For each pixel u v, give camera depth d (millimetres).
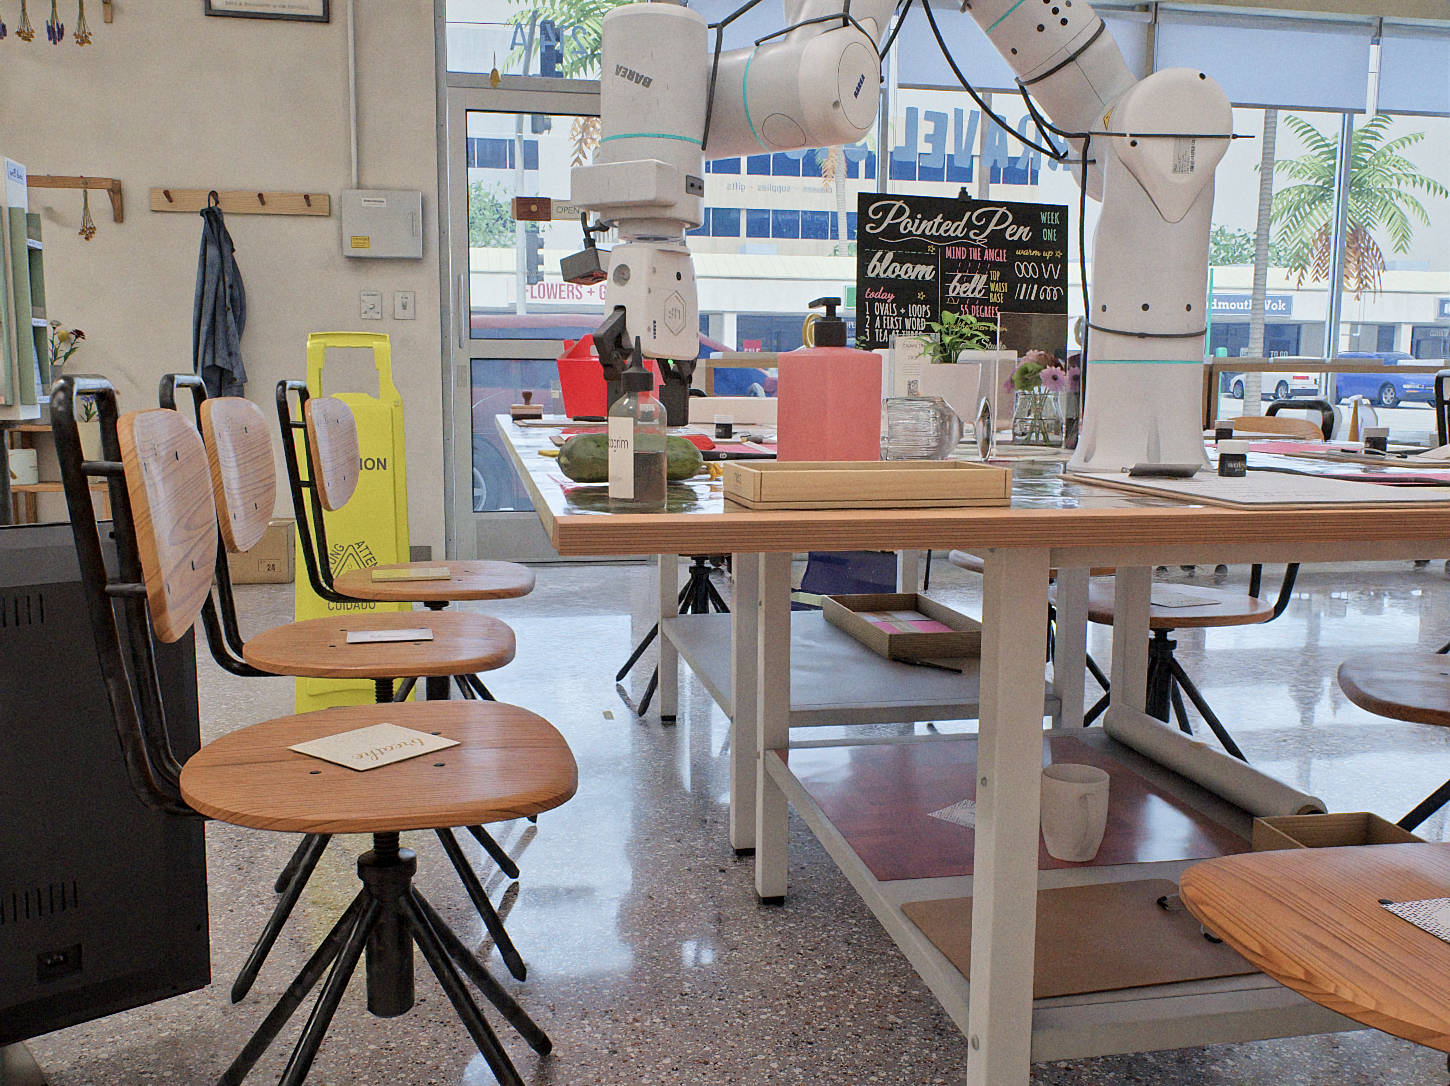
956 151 6165
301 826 1173
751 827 2371
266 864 2320
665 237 1225
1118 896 1521
